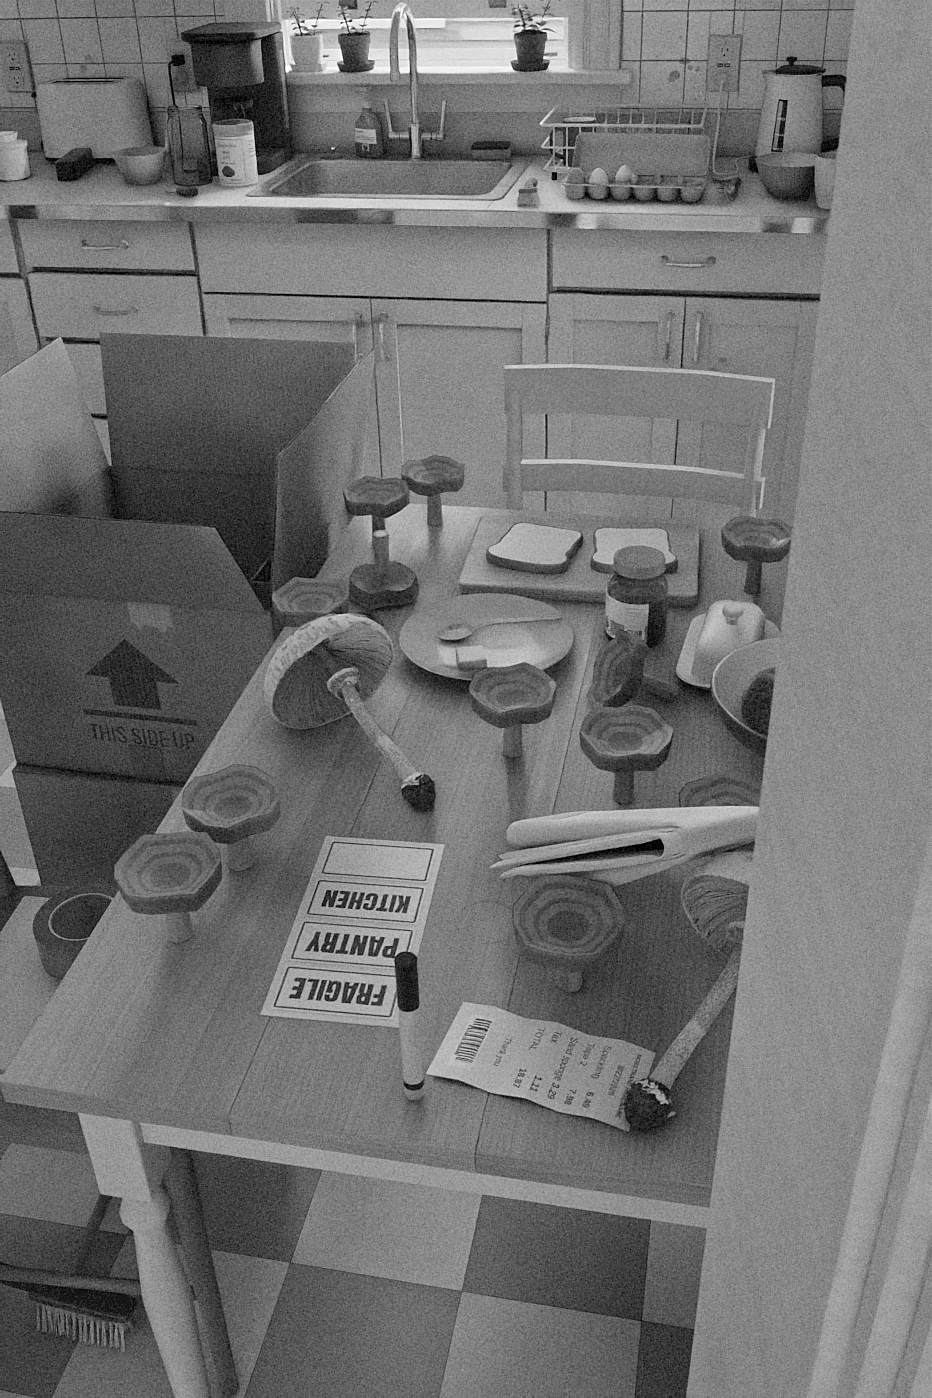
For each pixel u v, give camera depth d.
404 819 1.266
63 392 2.041
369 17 3.219
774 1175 0.332
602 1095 0.970
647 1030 1.029
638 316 2.888
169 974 1.095
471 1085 0.987
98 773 1.939
